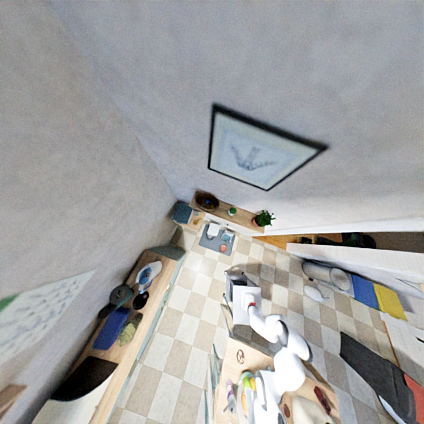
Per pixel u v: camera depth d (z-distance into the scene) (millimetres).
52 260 496
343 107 276
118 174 605
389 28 203
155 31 277
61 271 544
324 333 1894
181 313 1717
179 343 1616
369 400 1749
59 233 477
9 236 382
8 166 335
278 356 762
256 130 367
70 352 836
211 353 1628
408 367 1868
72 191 460
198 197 989
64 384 782
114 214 675
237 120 354
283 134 346
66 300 625
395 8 194
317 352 1806
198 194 943
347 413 1676
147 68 340
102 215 608
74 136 414
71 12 318
